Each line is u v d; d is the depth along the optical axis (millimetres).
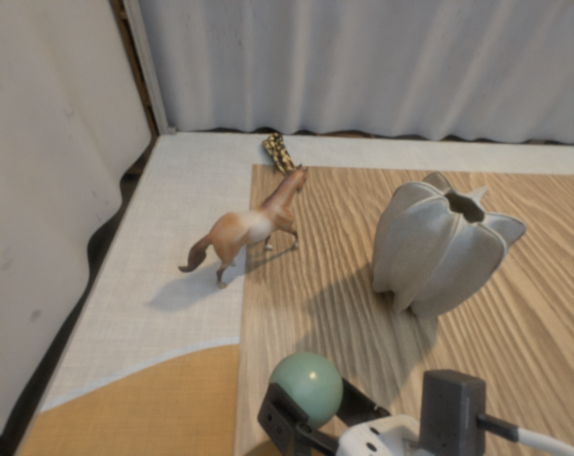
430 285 403
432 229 360
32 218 372
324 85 724
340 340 447
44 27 417
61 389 388
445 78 724
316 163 729
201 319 458
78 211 507
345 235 582
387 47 676
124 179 1752
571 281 540
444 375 180
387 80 723
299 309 476
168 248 542
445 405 173
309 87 742
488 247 332
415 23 633
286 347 436
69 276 442
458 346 450
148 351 423
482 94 758
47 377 1059
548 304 506
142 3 595
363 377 415
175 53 654
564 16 638
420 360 434
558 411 402
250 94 735
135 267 512
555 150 825
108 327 443
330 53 672
